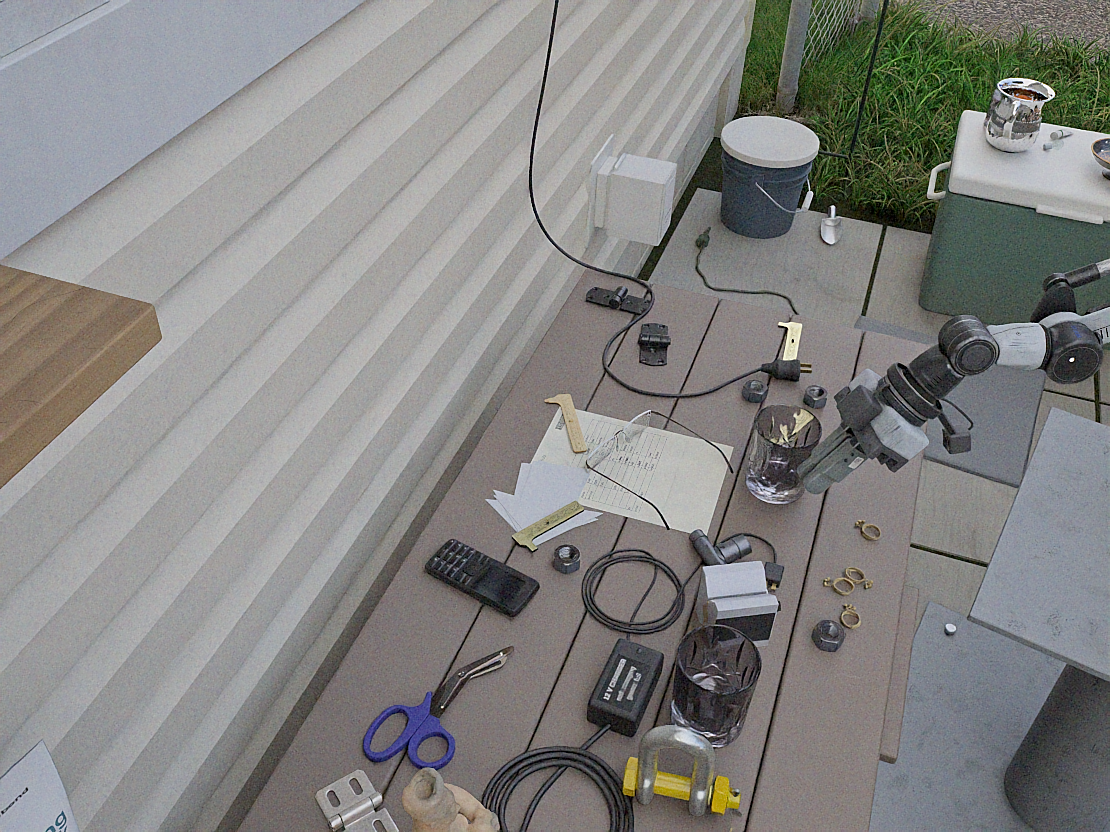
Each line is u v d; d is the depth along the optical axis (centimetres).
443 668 112.3
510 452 137.7
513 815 100.2
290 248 101.1
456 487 132.6
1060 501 139.7
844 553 126.4
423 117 122.0
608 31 184.8
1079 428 150.9
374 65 108.0
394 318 128.9
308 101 97.7
